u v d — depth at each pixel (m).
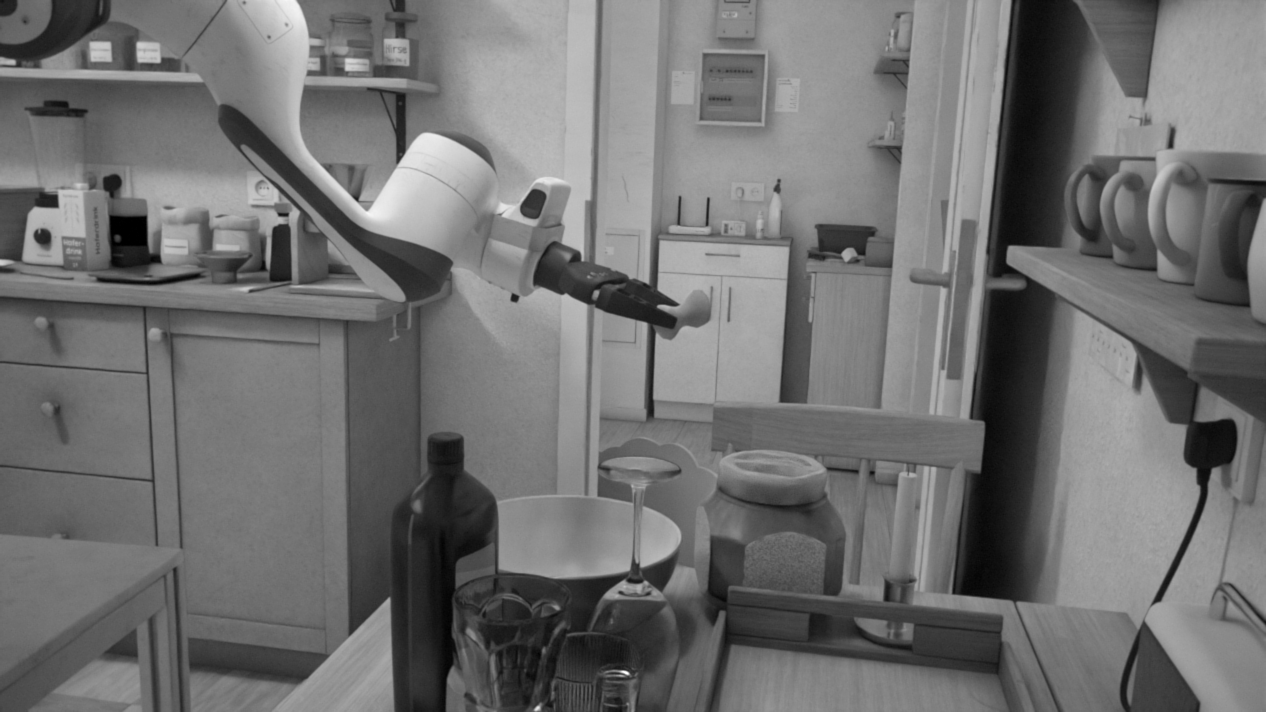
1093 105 1.510
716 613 1.145
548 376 2.606
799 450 1.559
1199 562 0.984
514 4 2.453
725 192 4.968
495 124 2.513
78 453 2.386
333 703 0.933
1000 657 1.012
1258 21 0.936
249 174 2.637
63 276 2.358
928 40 3.801
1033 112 1.961
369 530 2.416
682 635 1.089
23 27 0.837
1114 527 1.261
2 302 2.349
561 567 1.181
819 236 4.606
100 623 1.084
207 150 2.656
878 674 1.009
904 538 1.086
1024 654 1.075
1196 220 0.782
